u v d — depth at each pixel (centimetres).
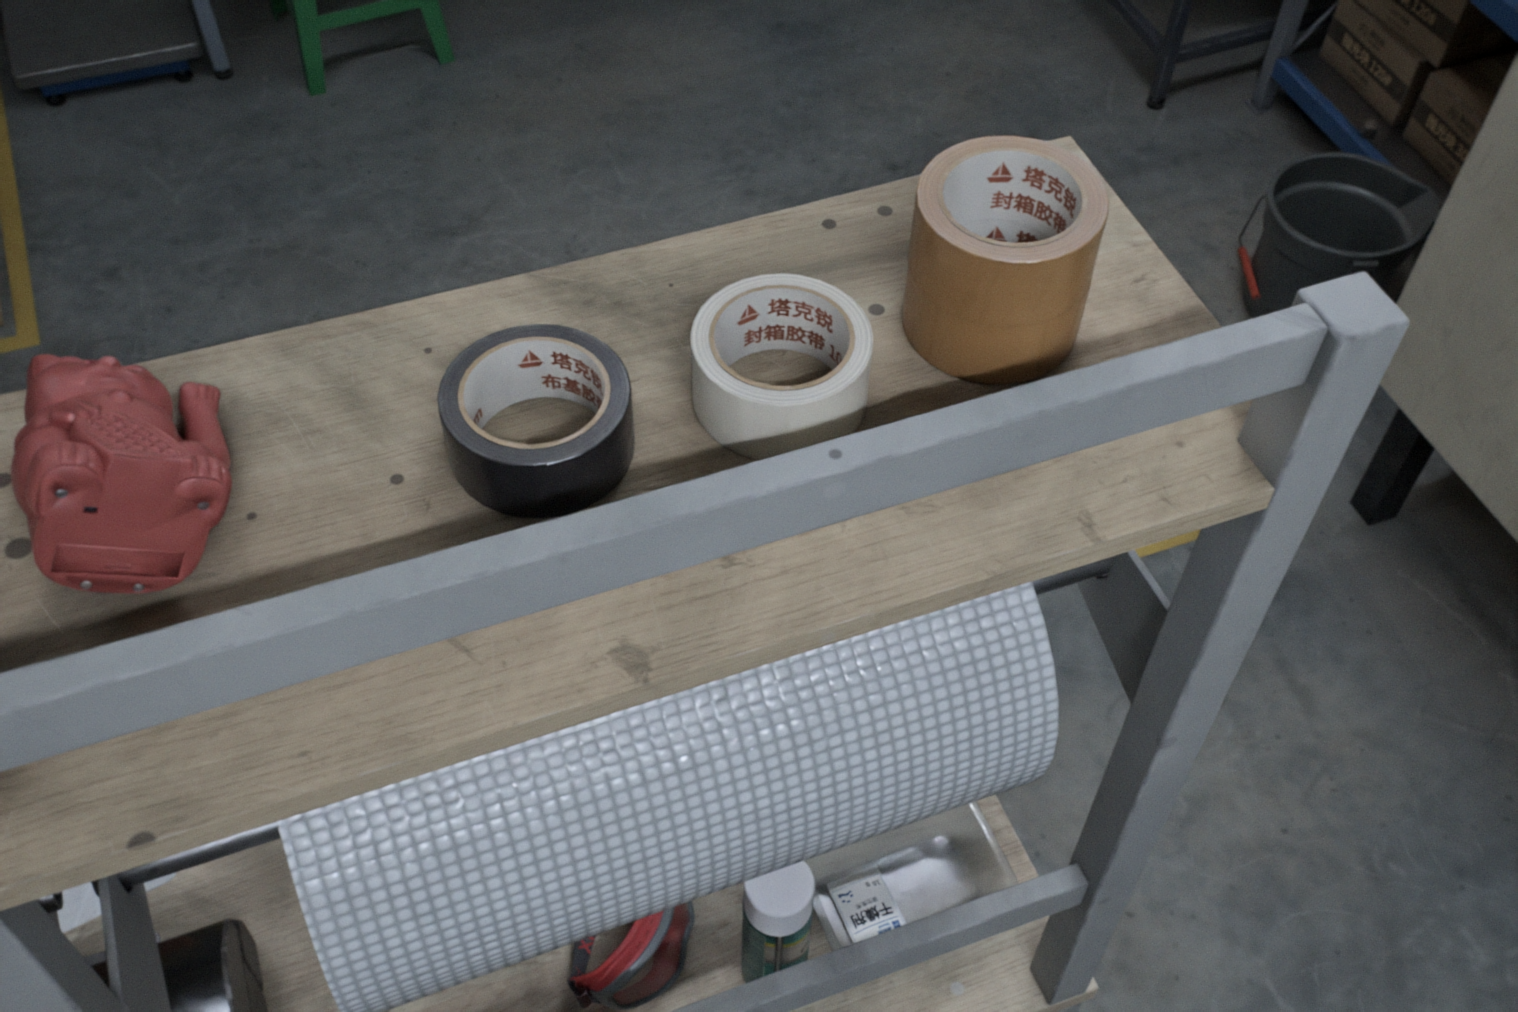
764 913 128.2
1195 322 91.4
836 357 87.8
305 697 75.1
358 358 89.3
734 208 333.1
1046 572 81.6
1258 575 90.7
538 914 95.8
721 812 96.7
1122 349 90.1
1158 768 108.0
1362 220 309.7
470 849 92.2
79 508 73.0
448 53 362.0
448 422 80.3
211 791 72.0
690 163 342.2
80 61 343.4
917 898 148.9
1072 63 364.6
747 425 82.7
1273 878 237.3
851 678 97.6
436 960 95.1
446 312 91.7
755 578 79.7
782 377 88.6
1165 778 109.9
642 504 68.3
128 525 74.6
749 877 104.0
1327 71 339.2
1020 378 88.1
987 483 83.8
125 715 64.5
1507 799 246.1
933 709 99.3
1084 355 89.8
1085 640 264.0
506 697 75.1
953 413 71.8
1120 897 126.3
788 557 80.5
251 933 146.6
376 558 80.4
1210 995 226.0
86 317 310.5
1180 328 91.1
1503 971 228.8
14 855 70.0
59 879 70.1
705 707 95.5
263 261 321.2
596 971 138.6
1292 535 88.3
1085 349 90.1
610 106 354.3
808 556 80.6
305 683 75.6
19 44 346.7
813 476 69.4
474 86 358.2
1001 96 357.1
